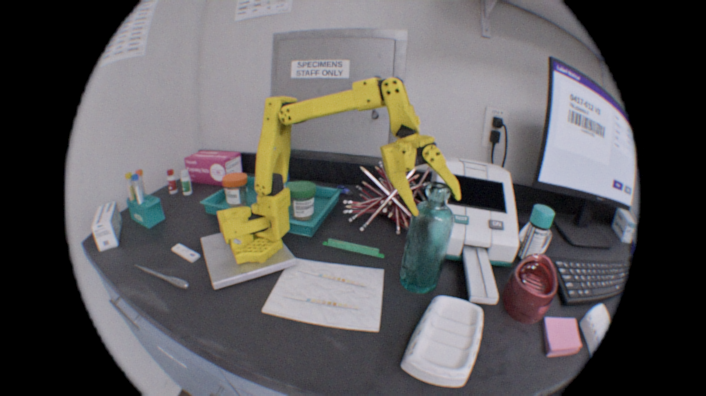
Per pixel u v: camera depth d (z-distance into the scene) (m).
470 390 0.207
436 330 0.277
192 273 0.364
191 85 0.739
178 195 0.638
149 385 0.471
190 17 0.599
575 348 0.199
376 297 0.357
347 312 0.327
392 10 0.570
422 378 0.228
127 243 0.397
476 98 0.618
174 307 0.289
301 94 0.694
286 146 0.374
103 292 0.410
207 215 0.549
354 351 0.271
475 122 0.645
